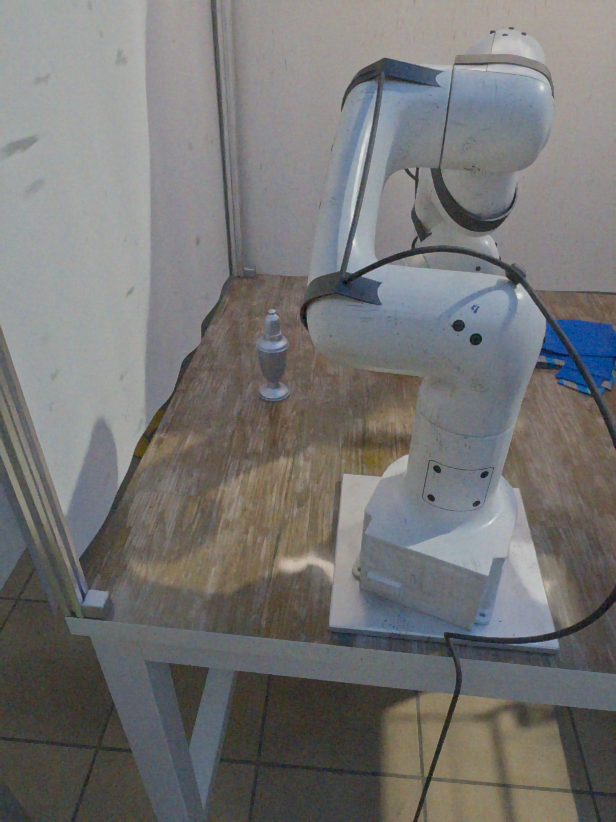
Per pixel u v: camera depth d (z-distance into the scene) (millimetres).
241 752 1207
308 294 430
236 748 1213
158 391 770
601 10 835
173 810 807
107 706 1278
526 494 661
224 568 574
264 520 625
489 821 1113
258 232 1083
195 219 887
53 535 462
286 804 1132
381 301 410
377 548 504
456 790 1155
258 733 1237
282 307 1019
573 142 938
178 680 1327
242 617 531
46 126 456
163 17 674
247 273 1109
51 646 1389
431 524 507
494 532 503
